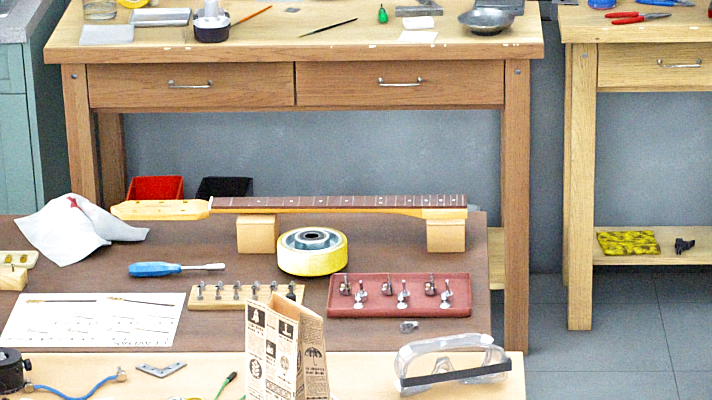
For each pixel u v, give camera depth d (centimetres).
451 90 497.9
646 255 537.3
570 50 537.0
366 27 503.0
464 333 347.1
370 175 561.8
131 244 385.6
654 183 559.1
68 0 546.2
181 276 371.6
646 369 516.1
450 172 560.4
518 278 516.3
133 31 503.1
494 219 565.2
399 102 499.6
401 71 496.6
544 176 559.7
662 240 546.0
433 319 352.4
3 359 330.9
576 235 527.2
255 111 504.5
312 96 500.0
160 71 499.2
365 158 559.9
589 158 518.9
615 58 508.5
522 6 511.1
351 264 374.6
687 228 553.0
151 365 339.0
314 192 564.4
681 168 557.1
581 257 529.5
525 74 495.5
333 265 368.2
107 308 359.7
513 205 508.7
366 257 377.3
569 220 528.2
